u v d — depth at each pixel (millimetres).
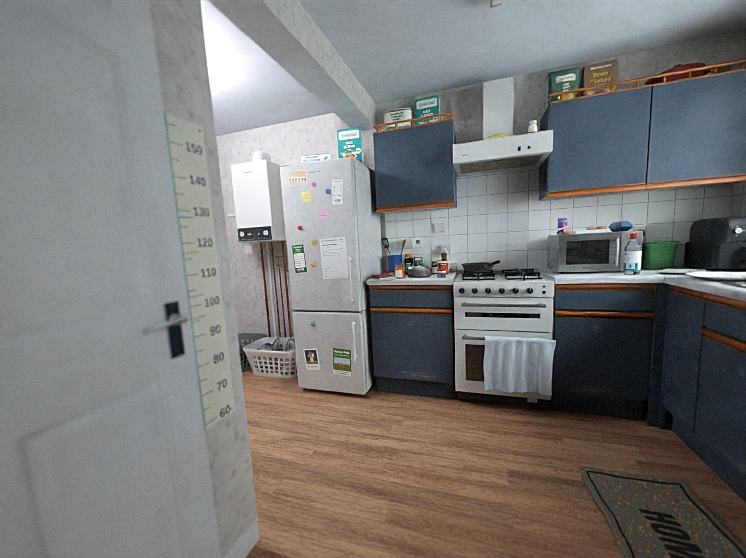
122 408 711
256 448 1871
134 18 740
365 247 2415
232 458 1163
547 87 2255
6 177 535
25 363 555
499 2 1543
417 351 2303
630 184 1975
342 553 1205
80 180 637
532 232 2467
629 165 1965
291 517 1378
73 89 627
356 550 1214
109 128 689
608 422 1951
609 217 2295
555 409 2109
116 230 700
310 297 2410
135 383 736
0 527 525
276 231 2932
